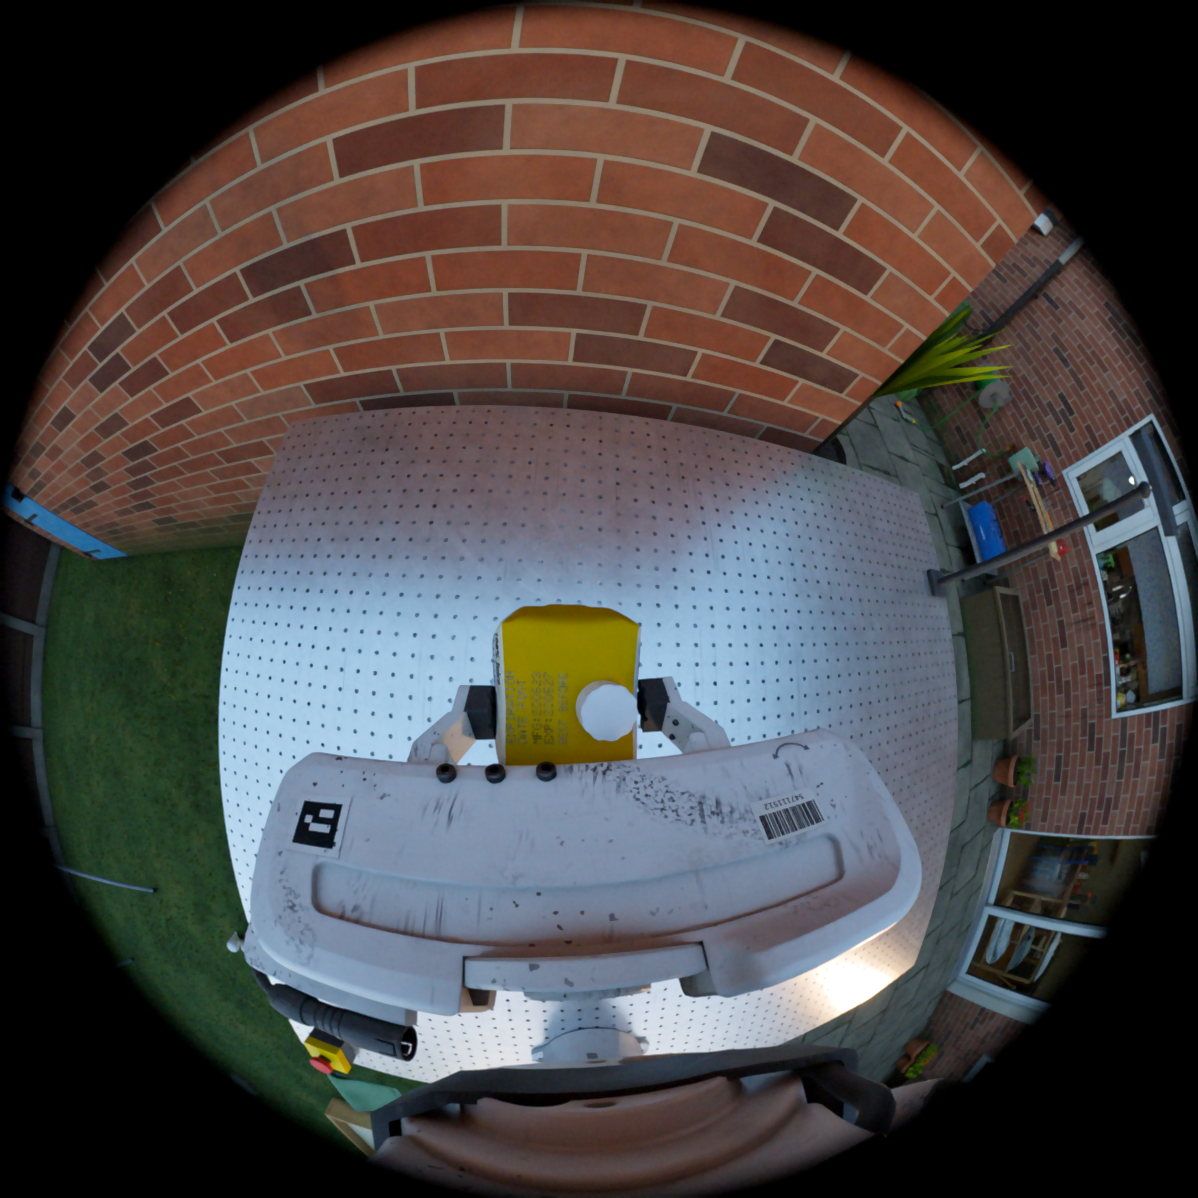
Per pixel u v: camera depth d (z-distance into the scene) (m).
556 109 0.131
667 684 0.144
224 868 0.731
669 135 0.165
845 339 0.433
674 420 0.712
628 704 0.124
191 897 0.586
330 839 0.067
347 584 0.402
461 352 0.510
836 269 0.308
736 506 0.517
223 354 0.325
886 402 2.138
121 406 0.240
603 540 0.469
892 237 0.214
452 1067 0.212
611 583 0.455
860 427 1.920
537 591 0.439
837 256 0.285
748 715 0.439
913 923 0.373
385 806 0.080
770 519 0.522
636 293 0.416
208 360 0.315
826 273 0.320
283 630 0.370
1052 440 1.022
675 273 0.376
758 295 0.392
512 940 0.056
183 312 0.189
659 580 0.466
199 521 0.854
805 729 0.451
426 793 0.087
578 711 0.124
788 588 0.496
